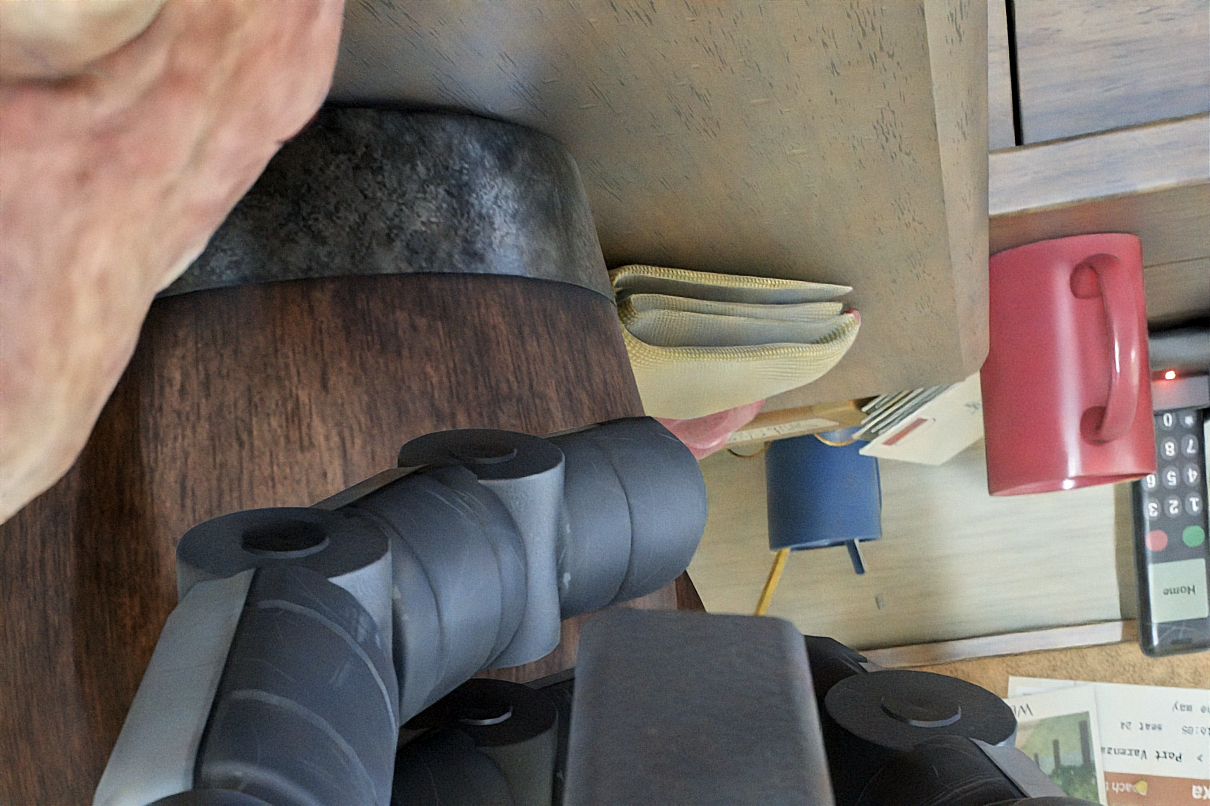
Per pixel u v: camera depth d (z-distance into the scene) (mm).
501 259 291
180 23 87
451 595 207
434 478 217
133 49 86
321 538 195
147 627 276
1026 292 855
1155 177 776
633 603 304
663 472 239
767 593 1318
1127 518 1326
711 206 376
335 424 274
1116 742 1324
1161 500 1201
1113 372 812
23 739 291
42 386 91
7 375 89
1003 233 825
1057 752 1332
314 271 277
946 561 1358
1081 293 844
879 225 412
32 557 285
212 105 92
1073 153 783
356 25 250
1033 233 833
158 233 96
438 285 283
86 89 86
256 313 276
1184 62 796
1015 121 902
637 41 270
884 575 1370
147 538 276
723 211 382
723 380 456
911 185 379
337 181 280
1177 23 795
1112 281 812
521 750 234
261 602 177
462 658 212
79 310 93
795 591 1386
